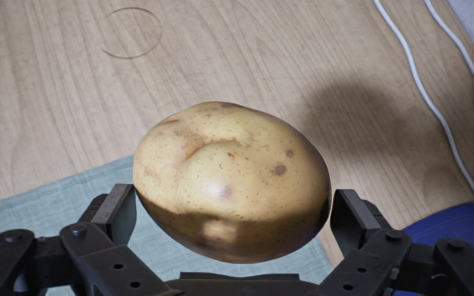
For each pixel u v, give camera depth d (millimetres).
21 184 353
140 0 387
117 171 358
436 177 372
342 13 395
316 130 374
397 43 392
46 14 381
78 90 369
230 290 98
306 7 394
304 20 391
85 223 125
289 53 385
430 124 380
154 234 350
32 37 376
